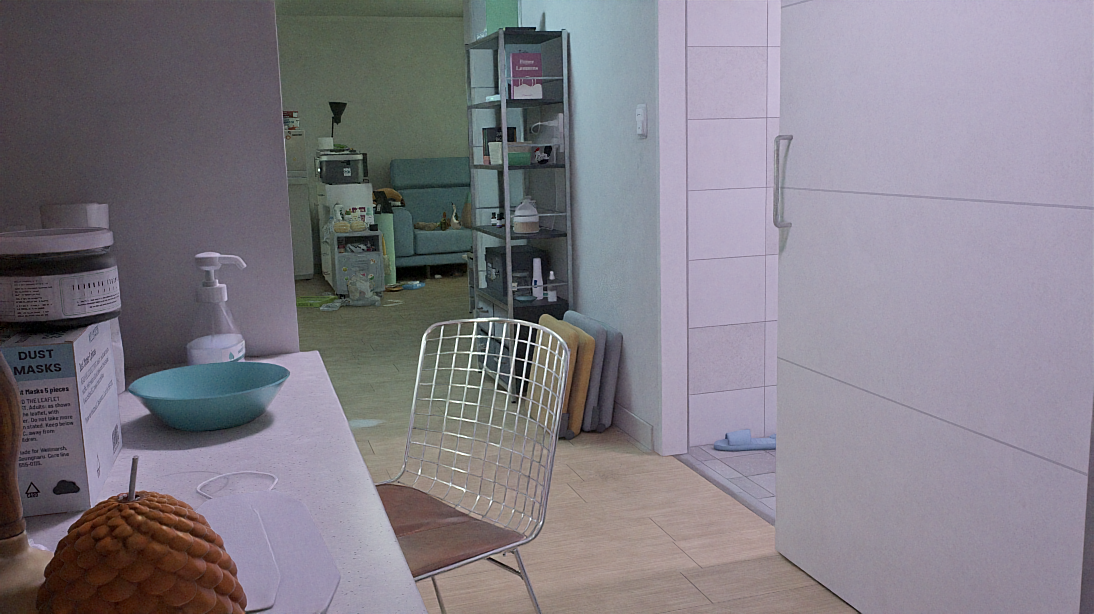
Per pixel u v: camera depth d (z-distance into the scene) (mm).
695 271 3544
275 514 628
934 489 2040
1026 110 1727
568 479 3333
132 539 371
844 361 2314
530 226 4326
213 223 1100
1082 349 1650
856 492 2308
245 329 1128
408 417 4151
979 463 1906
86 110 1045
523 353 4308
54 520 639
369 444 3789
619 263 3807
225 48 1077
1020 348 1782
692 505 3064
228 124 1090
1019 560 1824
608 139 3819
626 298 3764
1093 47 1583
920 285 2033
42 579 427
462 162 9047
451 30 9061
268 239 1121
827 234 2342
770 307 3660
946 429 1990
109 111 1052
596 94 3907
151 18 1051
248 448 782
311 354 1133
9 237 656
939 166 1951
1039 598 1784
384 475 3427
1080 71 1611
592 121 3973
